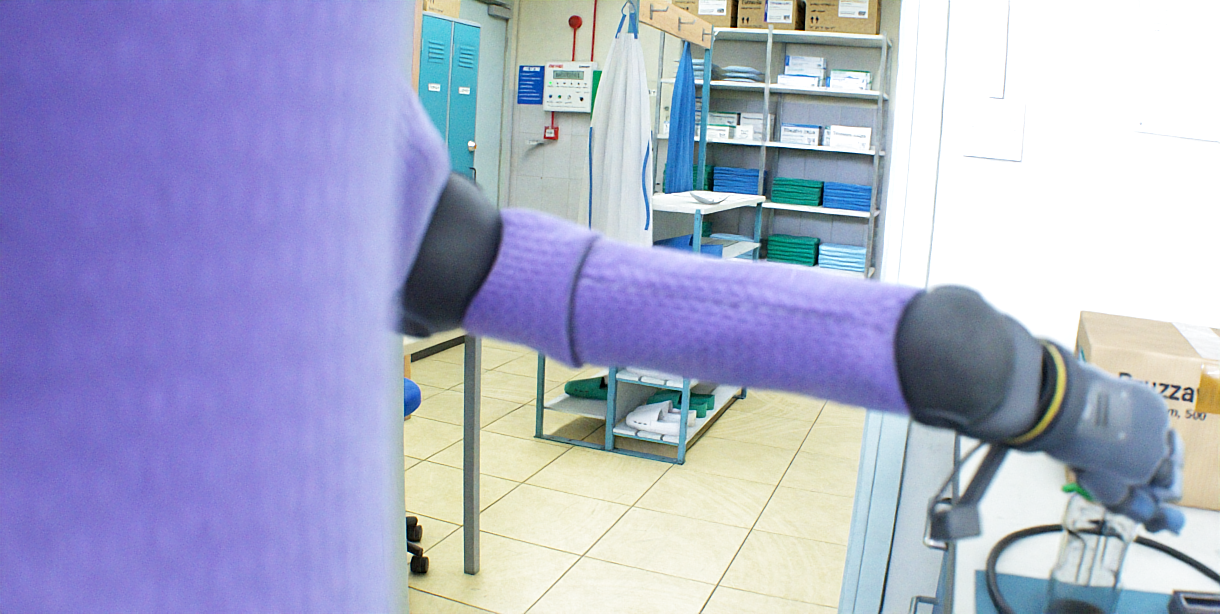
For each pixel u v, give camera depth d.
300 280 0.120
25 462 0.090
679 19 3.696
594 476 3.250
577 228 0.488
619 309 0.460
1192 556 0.716
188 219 0.104
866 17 4.964
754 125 5.505
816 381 0.438
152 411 0.104
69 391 0.095
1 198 0.085
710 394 3.861
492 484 3.101
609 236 3.332
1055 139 1.200
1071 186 1.201
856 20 4.984
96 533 0.097
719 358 0.451
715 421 3.997
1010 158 1.218
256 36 0.107
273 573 0.121
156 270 0.101
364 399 0.139
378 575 0.149
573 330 0.467
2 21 0.081
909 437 1.332
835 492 3.216
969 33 1.220
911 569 1.357
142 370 0.102
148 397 0.103
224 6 0.102
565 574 2.487
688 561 2.618
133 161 0.097
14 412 0.089
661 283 0.457
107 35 0.091
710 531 2.838
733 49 5.636
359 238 0.132
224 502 0.113
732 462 3.480
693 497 3.111
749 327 0.441
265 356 0.116
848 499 3.153
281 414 0.120
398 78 0.143
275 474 0.120
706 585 2.473
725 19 5.251
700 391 4.086
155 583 0.104
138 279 0.100
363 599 0.143
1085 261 1.208
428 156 0.409
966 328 0.415
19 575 0.085
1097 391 0.472
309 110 0.116
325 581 0.131
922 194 1.266
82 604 0.092
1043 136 1.205
